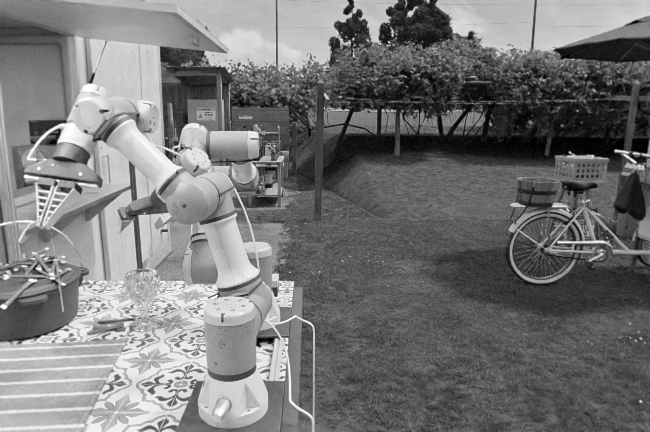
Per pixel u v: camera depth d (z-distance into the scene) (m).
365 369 2.728
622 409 2.330
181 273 4.338
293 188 9.266
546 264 4.660
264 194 7.401
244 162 1.124
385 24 43.129
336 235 5.709
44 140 4.175
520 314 3.494
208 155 1.077
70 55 2.874
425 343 3.030
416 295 3.858
